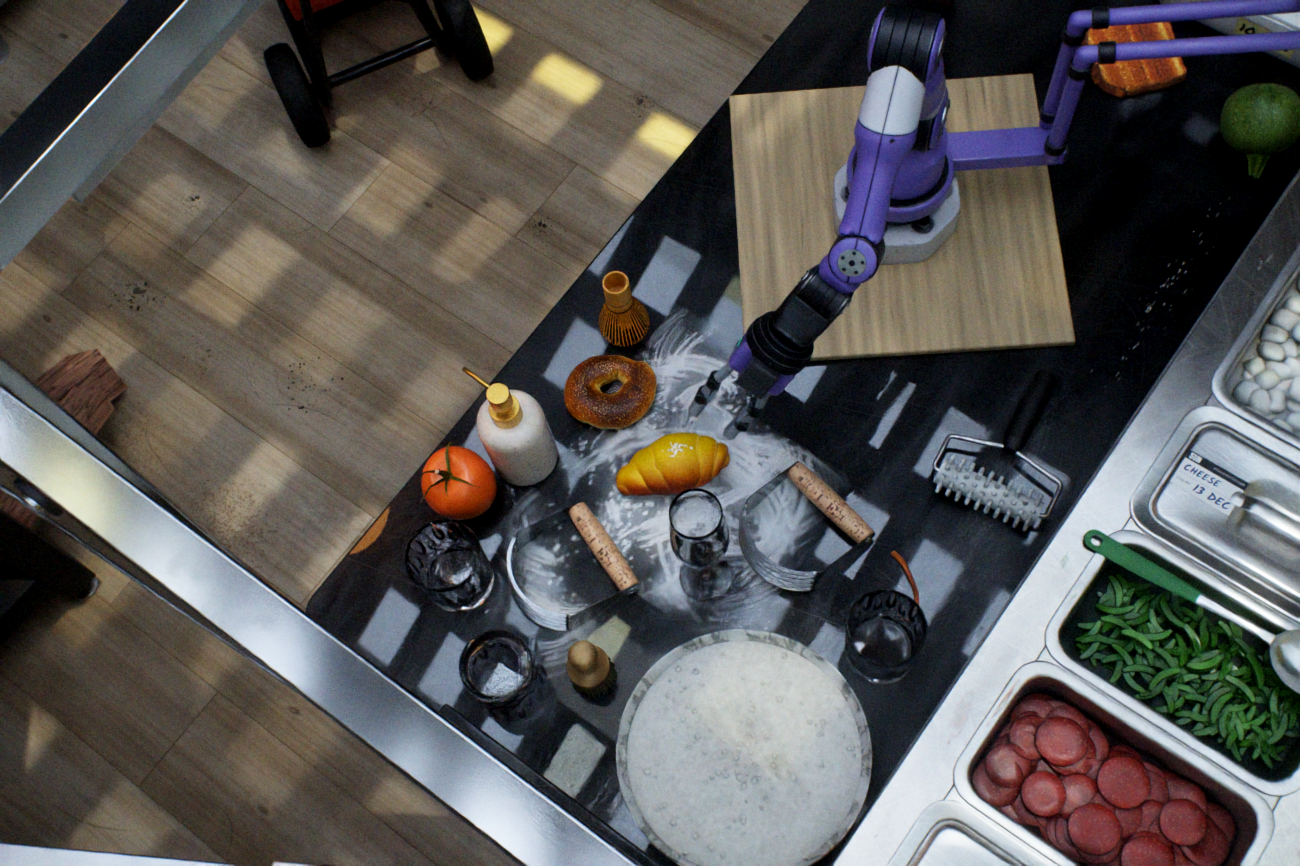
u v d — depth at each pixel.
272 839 2.389
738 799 1.425
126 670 2.524
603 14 2.973
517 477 1.622
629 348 1.705
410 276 2.776
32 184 0.634
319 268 2.802
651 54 2.924
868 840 1.343
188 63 0.672
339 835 2.381
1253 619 1.398
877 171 1.333
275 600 0.547
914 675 1.527
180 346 2.763
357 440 2.653
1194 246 1.689
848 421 1.644
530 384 1.699
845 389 1.660
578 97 2.900
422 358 2.706
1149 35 1.791
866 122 1.319
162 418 2.707
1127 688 1.410
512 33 2.976
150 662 2.526
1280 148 1.675
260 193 2.881
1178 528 1.427
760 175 1.765
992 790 1.380
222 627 0.545
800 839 1.405
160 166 2.928
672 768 1.440
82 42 3.069
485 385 1.502
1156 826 1.351
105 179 2.928
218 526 2.613
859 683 1.529
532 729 1.542
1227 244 1.686
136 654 2.534
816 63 1.836
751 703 1.462
